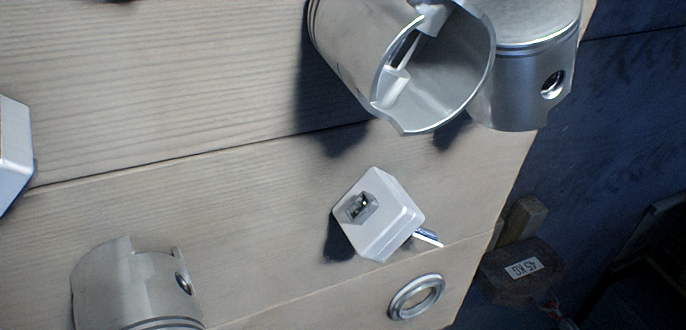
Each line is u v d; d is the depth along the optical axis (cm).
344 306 41.3
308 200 31.0
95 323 22.9
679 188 313.2
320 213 32.3
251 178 27.6
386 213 29.7
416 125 21.6
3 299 24.9
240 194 28.0
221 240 29.6
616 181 259.9
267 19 22.1
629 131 231.1
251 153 26.5
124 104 21.5
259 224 30.3
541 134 197.4
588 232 286.6
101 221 24.8
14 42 18.0
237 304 34.3
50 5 17.8
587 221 275.6
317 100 26.3
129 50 20.2
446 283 47.7
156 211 26.0
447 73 22.7
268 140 26.7
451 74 22.5
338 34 20.2
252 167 27.1
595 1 31.8
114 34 19.5
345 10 19.9
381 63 18.1
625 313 335.8
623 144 236.6
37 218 23.0
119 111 21.6
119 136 22.4
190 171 25.4
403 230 30.2
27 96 19.4
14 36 17.9
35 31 18.1
